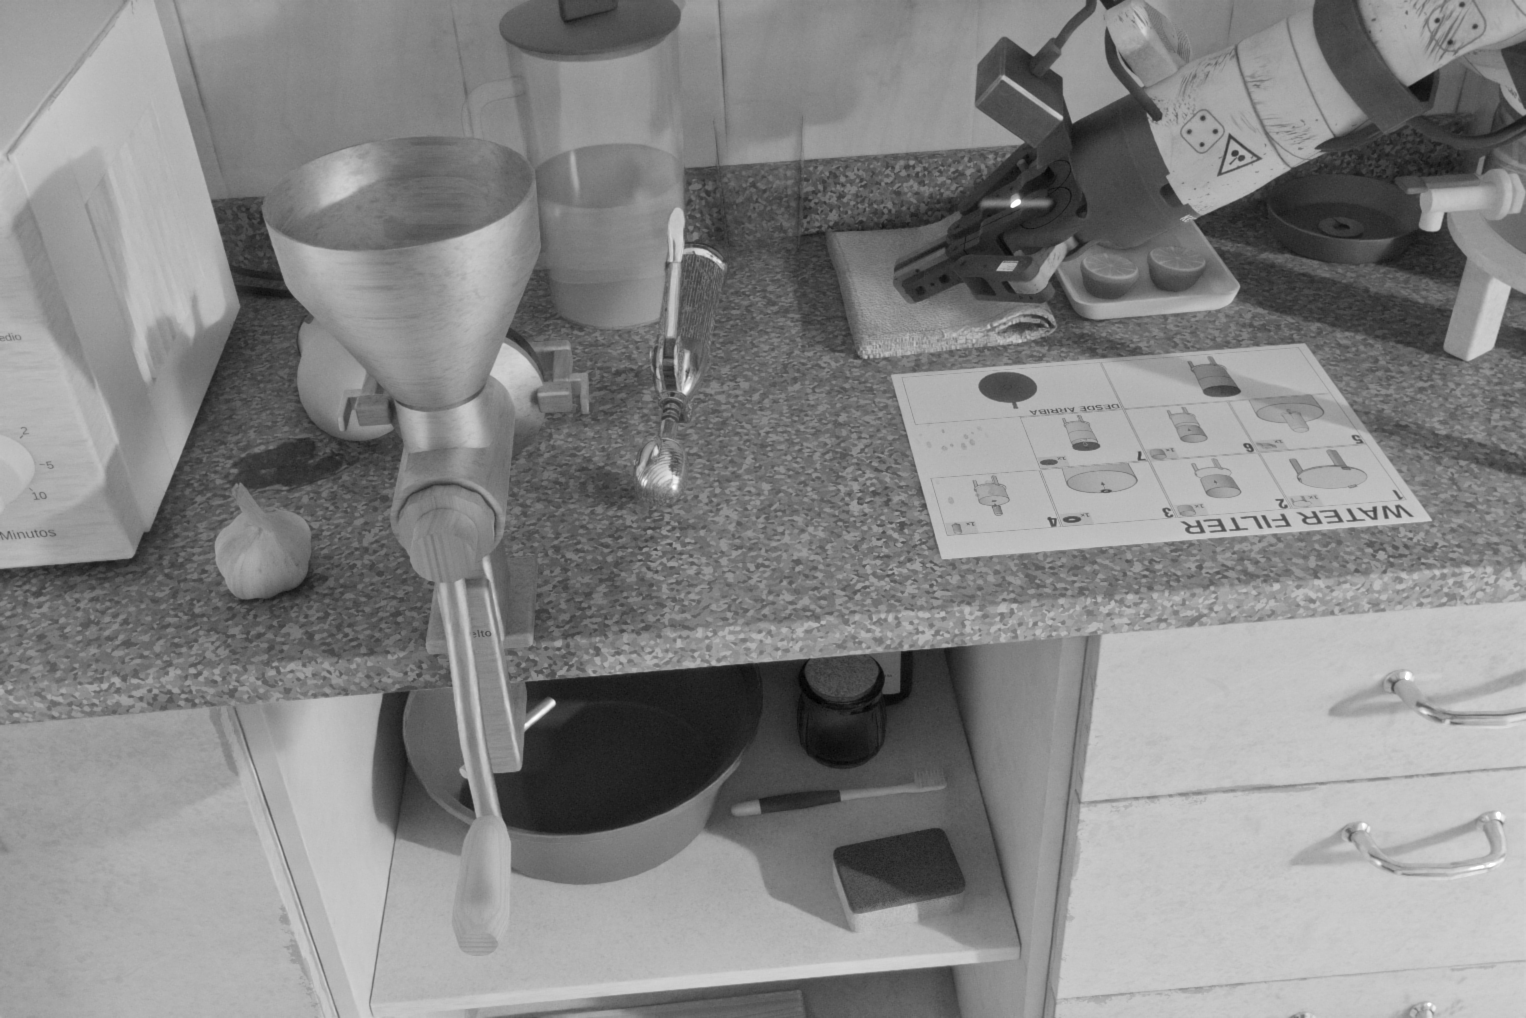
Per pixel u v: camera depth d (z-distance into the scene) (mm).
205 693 866
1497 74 745
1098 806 1041
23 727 923
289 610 895
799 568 907
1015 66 784
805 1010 1560
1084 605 877
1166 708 989
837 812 1305
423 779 1216
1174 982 1167
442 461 775
